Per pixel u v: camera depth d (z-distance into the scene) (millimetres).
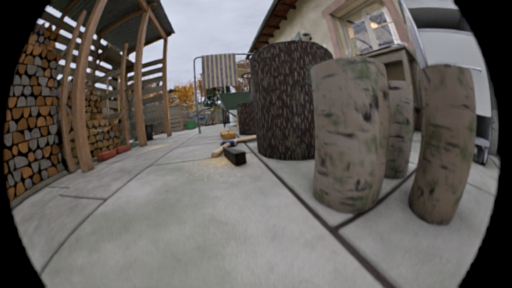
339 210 205
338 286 84
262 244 171
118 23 918
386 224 138
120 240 143
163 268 119
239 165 507
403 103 204
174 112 3804
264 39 5292
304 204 258
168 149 1002
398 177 242
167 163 621
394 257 80
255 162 527
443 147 74
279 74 456
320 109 216
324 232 172
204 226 213
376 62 135
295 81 444
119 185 362
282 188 325
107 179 410
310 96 449
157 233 183
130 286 72
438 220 66
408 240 88
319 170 240
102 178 418
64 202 167
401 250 82
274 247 163
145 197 301
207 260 144
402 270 56
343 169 192
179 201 292
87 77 885
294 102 463
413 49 623
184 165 568
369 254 106
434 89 76
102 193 290
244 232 198
